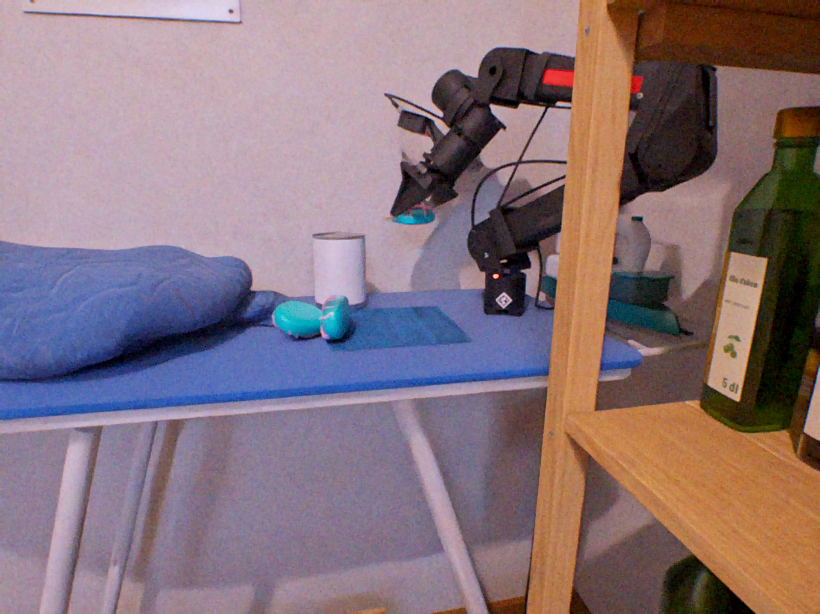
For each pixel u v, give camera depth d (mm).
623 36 367
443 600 1126
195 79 749
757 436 403
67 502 462
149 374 479
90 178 753
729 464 363
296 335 569
